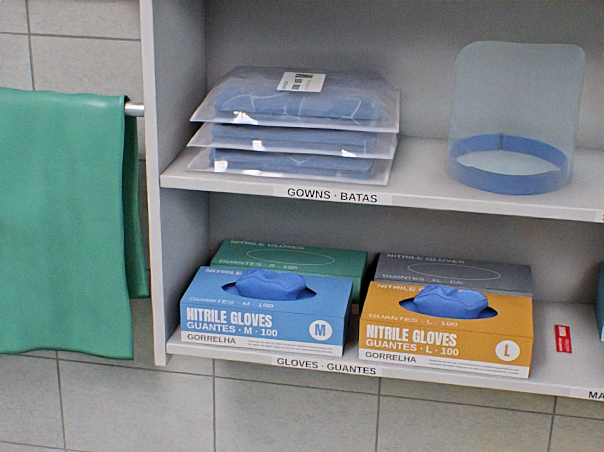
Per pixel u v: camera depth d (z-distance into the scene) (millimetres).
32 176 1531
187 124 1457
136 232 1598
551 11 1416
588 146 1479
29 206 1542
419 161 1409
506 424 1698
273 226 1623
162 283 1400
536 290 1582
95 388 1826
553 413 1674
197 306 1414
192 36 1444
